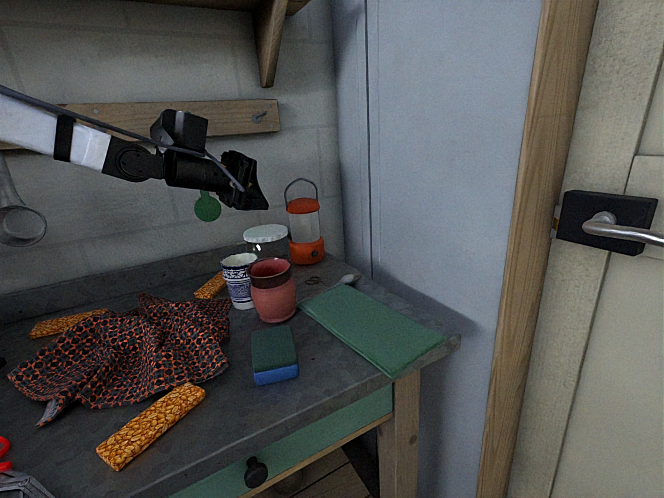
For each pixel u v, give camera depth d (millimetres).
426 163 663
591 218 501
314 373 482
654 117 445
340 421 537
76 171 681
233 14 734
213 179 575
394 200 779
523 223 526
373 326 567
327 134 921
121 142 482
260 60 765
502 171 524
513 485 797
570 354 602
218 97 766
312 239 869
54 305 713
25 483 353
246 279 637
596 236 501
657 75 431
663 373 500
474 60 524
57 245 701
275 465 495
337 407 451
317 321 610
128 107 672
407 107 674
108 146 475
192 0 657
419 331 542
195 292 725
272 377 465
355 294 676
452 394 755
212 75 748
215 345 513
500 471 761
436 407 820
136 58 676
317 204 834
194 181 556
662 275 474
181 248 821
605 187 499
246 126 789
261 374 459
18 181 644
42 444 404
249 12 748
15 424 436
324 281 764
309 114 880
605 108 478
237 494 475
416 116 658
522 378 682
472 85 537
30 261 687
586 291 554
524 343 643
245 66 774
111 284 753
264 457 480
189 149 542
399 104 693
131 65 675
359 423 562
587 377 597
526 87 465
